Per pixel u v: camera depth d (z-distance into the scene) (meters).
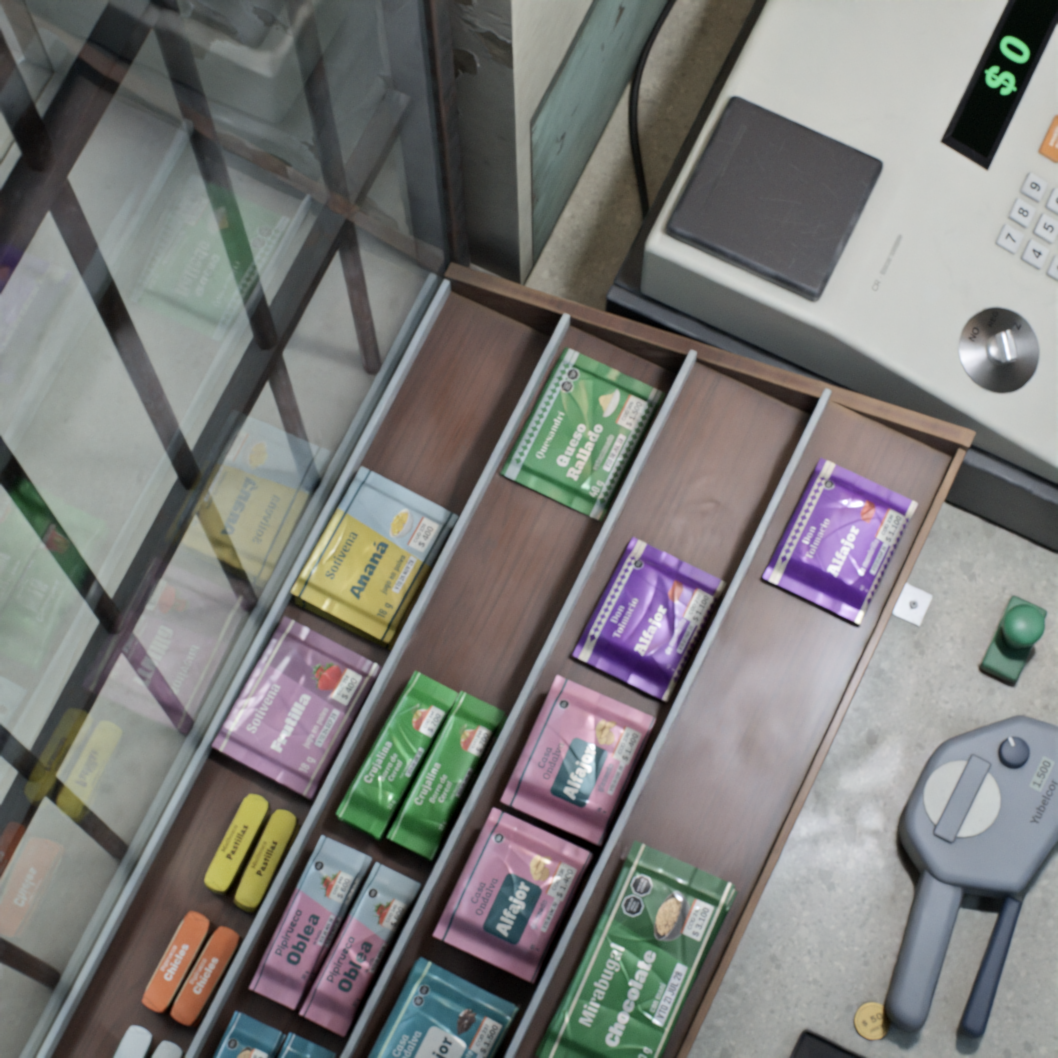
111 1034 1.839
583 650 1.808
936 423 1.786
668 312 1.894
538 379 1.896
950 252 1.821
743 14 2.068
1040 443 1.822
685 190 1.803
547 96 1.777
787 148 1.809
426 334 1.963
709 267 1.802
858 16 1.850
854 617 1.767
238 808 1.879
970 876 1.852
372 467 1.944
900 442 1.807
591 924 1.723
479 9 1.584
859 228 1.809
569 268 2.015
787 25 1.848
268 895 1.799
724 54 2.060
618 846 1.736
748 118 1.815
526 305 1.930
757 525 1.838
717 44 2.062
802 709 1.759
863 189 1.801
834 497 1.774
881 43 1.844
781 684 1.764
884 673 1.934
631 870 1.700
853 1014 1.871
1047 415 1.826
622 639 1.795
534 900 1.728
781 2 1.852
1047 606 1.947
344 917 1.805
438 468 1.943
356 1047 1.744
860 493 1.780
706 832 1.739
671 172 1.922
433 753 1.813
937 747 1.883
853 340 1.795
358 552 1.905
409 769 1.811
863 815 1.907
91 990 1.847
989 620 1.944
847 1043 1.866
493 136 1.759
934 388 1.807
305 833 1.809
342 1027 1.774
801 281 1.785
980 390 1.814
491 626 1.867
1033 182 1.839
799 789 1.746
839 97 1.834
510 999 1.756
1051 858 1.899
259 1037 1.772
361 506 1.914
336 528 1.910
